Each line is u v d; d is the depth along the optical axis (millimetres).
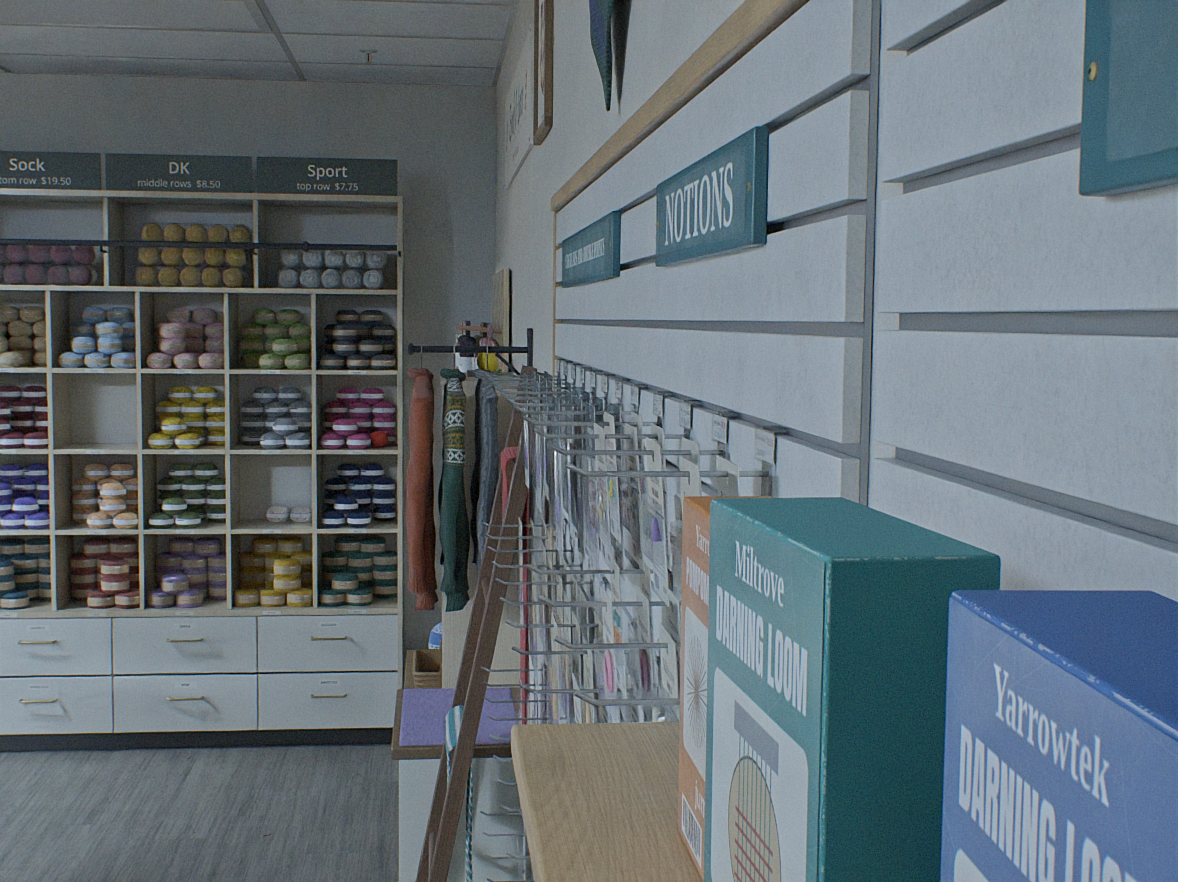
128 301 6389
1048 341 618
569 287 2749
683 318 1519
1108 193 548
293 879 4828
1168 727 212
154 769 5980
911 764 366
